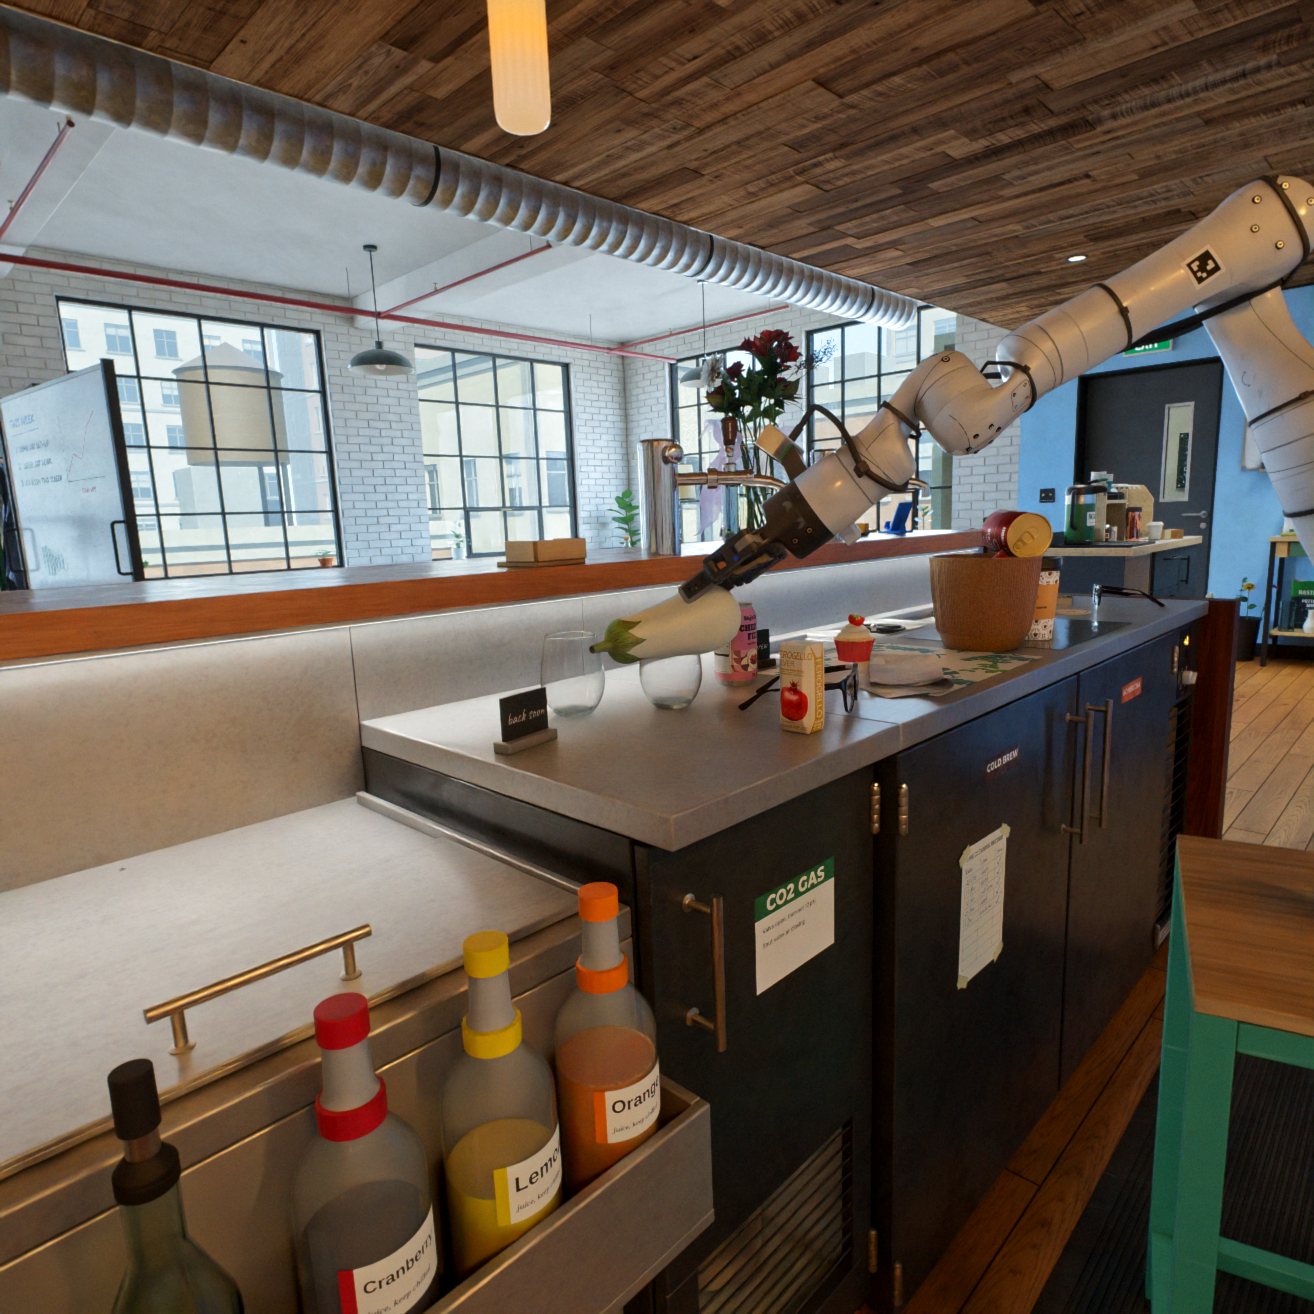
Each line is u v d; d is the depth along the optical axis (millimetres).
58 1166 481
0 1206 454
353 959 650
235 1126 535
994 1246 1323
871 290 6453
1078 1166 1476
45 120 3698
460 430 8710
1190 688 2100
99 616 882
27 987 655
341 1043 516
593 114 2880
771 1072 934
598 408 9898
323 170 3543
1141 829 1852
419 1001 635
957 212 3971
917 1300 1238
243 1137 540
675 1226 703
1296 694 4892
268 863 900
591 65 2567
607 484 10107
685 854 794
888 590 2097
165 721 956
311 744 1080
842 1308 1108
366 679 1126
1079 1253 1299
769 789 824
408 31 2353
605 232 4575
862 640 1404
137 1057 562
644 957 782
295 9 2236
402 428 8155
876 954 1084
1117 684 1626
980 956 1257
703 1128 719
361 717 1126
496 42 1788
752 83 2719
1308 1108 1590
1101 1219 1359
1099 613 1930
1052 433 6839
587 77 2641
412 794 1050
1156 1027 1857
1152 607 2001
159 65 3009
